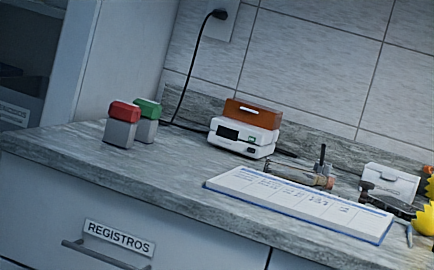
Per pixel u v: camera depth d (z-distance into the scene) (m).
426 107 1.977
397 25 1.983
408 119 1.993
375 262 1.333
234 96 2.119
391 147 2.010
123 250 1.478
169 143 1.808
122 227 1.475
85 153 1.529
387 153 1.998
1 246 1.555
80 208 1.498
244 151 1.857
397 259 1.383
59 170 1.506
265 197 1.502
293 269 1.386
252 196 1.491
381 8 1.991
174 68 2.162
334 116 2.046
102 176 1.466
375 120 2.017
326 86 2.046
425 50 1.968
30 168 1.522
